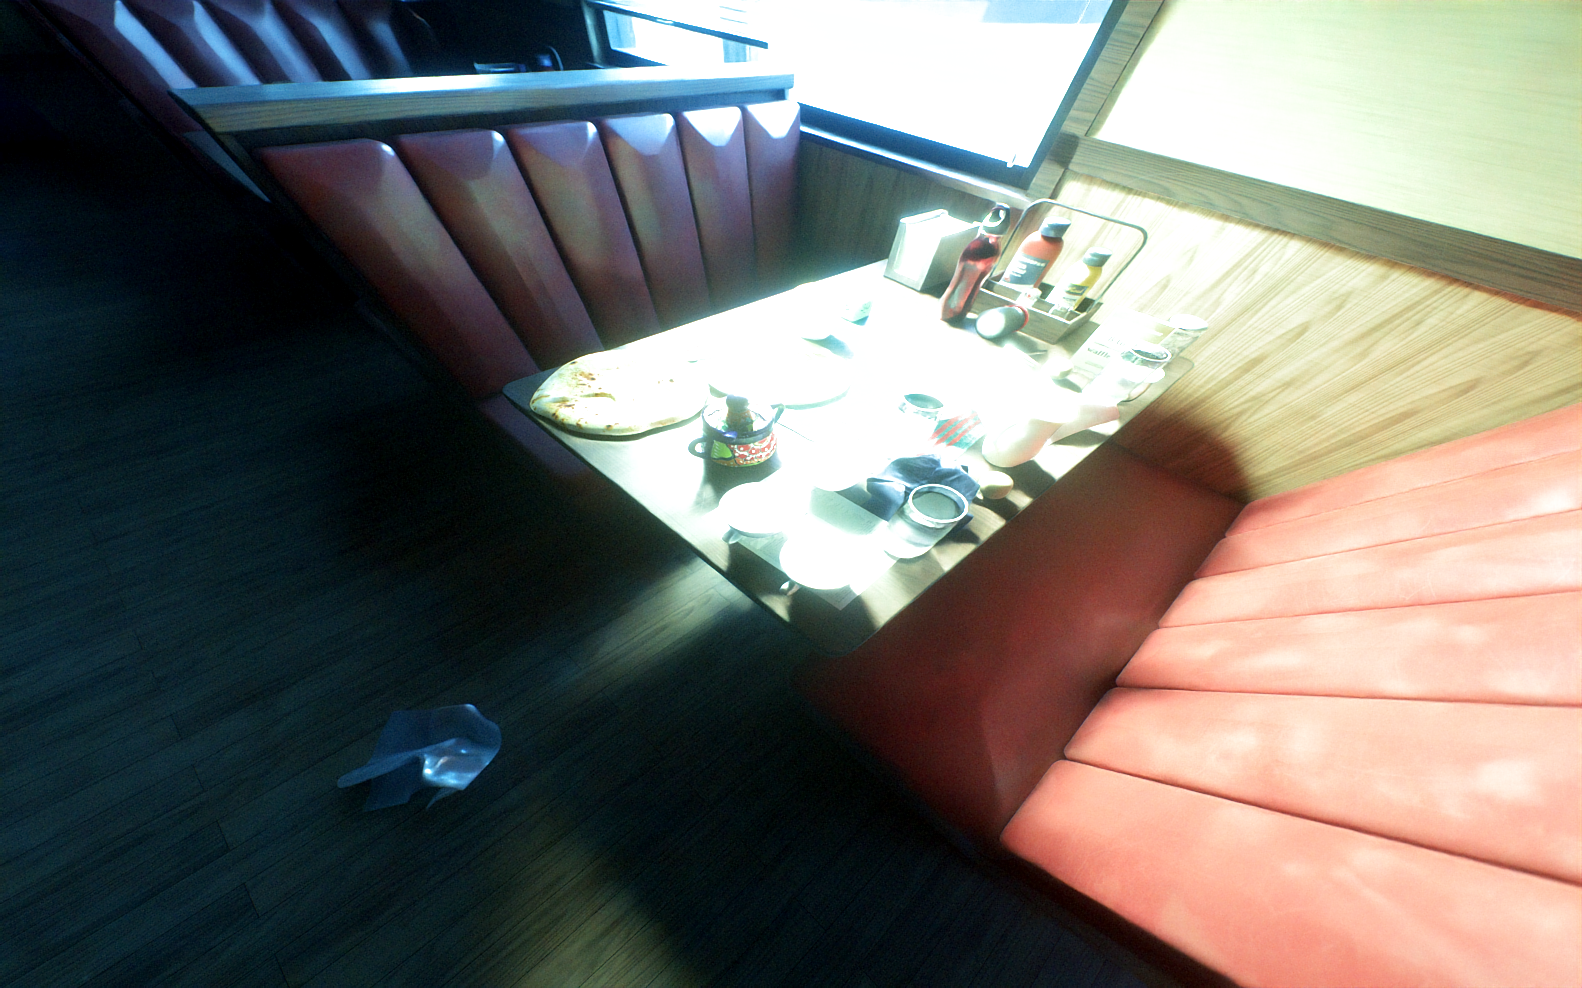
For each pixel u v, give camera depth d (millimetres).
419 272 869
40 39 3713
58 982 770
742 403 590
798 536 543
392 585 1246
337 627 1166
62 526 1284
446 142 782
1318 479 994
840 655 519
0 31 3597
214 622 1152
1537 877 305
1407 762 396
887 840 973
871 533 621
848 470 675
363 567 1273
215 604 1180
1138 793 548
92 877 851
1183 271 898
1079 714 763
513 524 1395
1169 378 912
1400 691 469
